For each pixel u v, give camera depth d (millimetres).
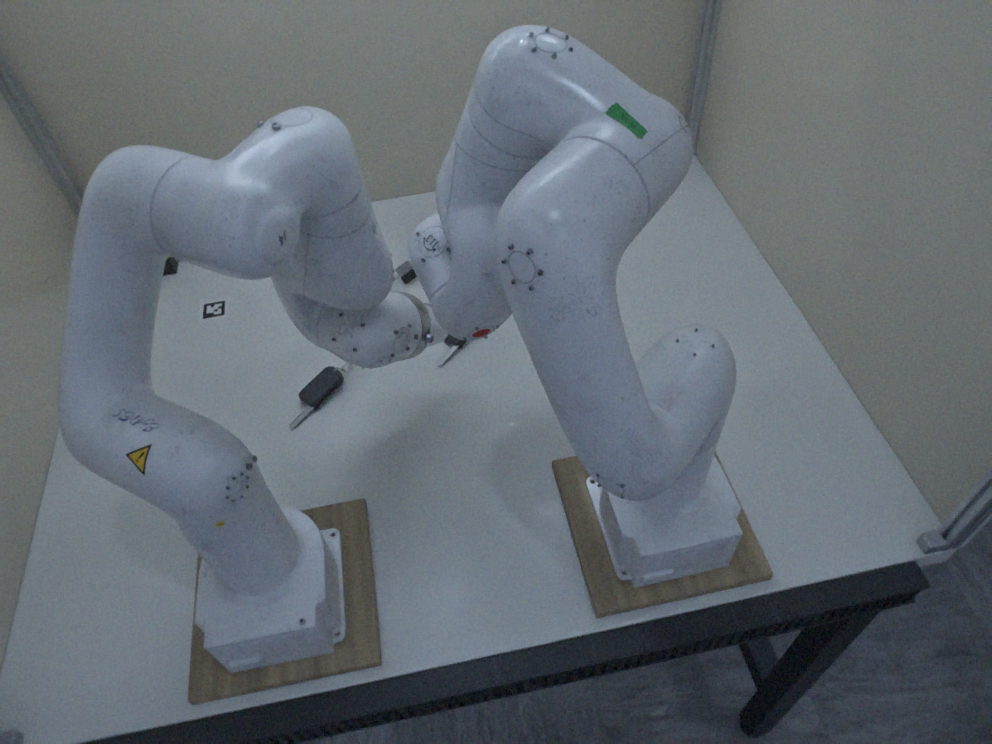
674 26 1094
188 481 542
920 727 1394
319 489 862
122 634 760
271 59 1014
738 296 1029
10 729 703
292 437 914
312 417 933
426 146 1167
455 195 576
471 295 609
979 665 1460
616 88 470
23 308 916
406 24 1015
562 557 788
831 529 790
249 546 619
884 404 852
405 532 819
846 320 898
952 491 760
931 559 776
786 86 931
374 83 1070
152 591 790
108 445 561
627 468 519
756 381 929
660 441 514
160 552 820
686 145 483
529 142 505
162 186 511
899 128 737
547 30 483
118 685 726
